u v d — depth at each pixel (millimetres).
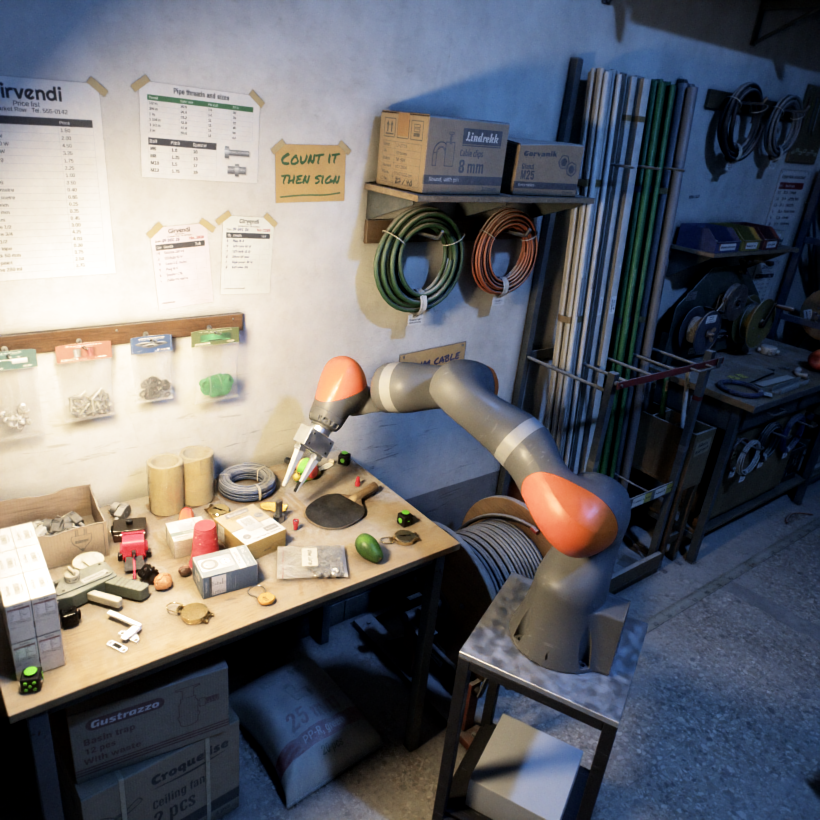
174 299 1770
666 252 2706
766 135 3064
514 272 2397
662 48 2539
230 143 1707
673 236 3043
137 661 1357
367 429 2356
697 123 2839
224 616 1497
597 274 2572
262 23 1647
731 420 2957
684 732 2304
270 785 1983
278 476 2081
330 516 1885
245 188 1775
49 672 1311
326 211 1943
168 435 1906
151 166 1615
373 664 2455
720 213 3206
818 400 3411
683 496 3379
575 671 1551
